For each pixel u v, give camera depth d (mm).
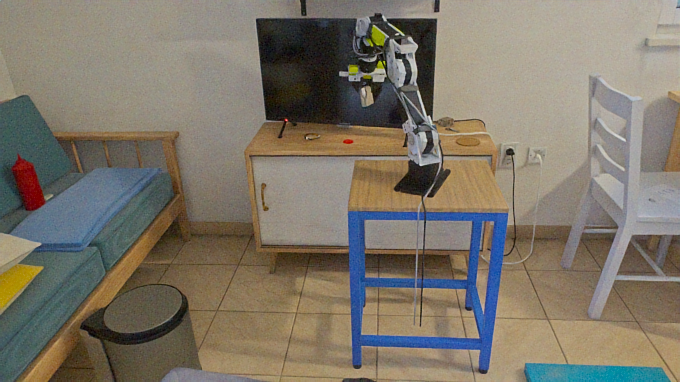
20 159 1977
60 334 1548
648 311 1968
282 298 2119
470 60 2142
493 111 2230
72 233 1791
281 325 1965
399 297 2099
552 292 2095
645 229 1759
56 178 2264
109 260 1844
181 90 2303
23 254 1498
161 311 1549
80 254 1724
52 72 2314
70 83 2331
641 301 2024
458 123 2217
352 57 1790
